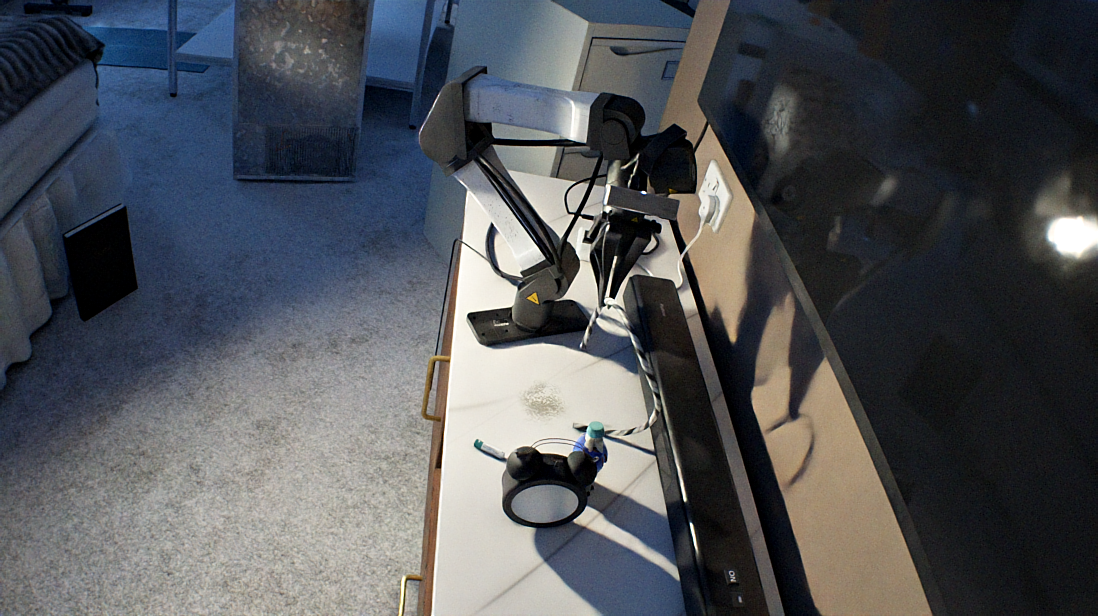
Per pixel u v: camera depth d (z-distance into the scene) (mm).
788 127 845
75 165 1887
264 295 2163
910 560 671
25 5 3589
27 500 1414
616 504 939
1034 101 438
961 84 524
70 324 1867
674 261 1440
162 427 1692
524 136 1935
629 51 1762
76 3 3859
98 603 1292
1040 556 383
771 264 1107
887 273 613
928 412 530
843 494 818
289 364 1968
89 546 1385
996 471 442
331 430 1826
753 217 1195
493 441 979
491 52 1985
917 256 571
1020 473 418
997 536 427
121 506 1488
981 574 434
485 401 1033
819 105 772
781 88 874
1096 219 376
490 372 1082
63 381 1707
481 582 807
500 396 1048
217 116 2984
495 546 849
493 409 1025
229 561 1467
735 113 1020
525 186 1544
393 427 1883
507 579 817
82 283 1823
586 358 1154
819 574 834
